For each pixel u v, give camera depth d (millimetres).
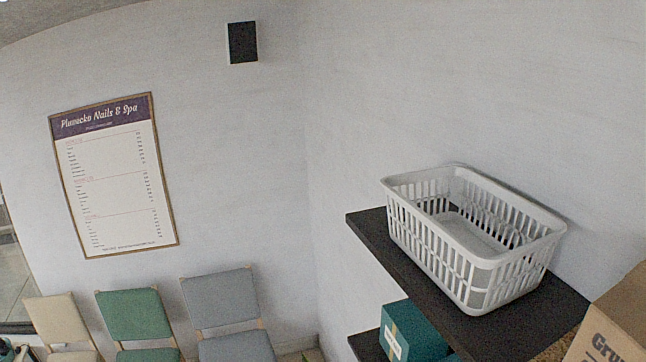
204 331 2223
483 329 413
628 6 262
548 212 465
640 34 259
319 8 1385
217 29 1634
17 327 1862
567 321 386
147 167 1759
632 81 297
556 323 389
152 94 1646
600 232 392
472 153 681
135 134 1680
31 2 775
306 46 1659
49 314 1647
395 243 637
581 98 395
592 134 388
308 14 1541
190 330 2188
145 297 1800
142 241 1883
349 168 1387
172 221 1891
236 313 2024
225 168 1901
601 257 391
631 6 257
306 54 1682
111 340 2036
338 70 1317
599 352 204
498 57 548
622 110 326
